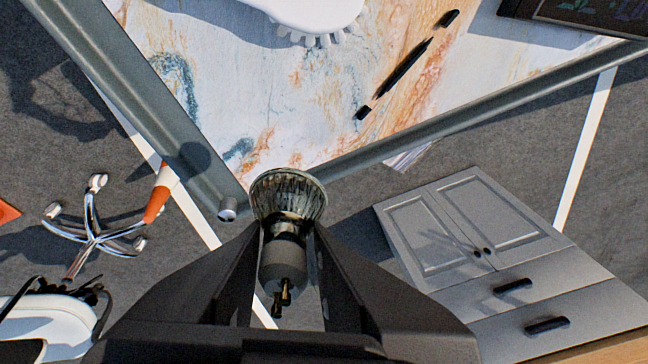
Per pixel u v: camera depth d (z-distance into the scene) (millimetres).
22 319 834
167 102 232
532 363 827
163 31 202
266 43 213
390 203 1520
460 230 1239
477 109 255
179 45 208
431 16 216
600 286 902
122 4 191
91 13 194
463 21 221
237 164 268
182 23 200
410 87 245
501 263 1070
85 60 192
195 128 247
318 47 219
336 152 272
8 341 740
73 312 869
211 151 261
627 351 826
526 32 230
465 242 1188
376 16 212
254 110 241
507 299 974
